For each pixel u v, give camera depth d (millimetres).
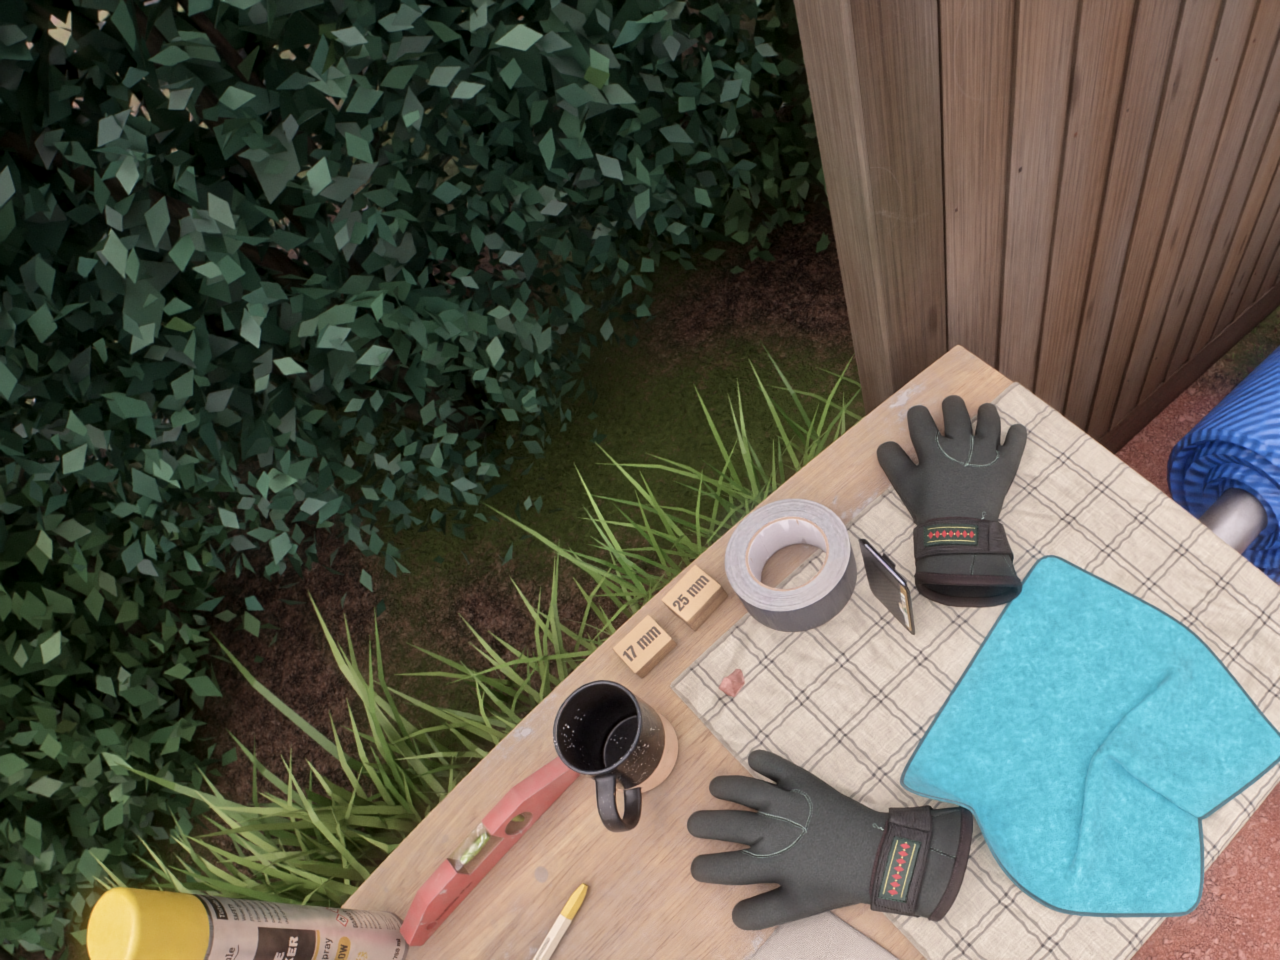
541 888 653
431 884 612
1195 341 1594
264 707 1666
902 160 603
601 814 590
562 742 604
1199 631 702
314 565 1790
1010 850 644
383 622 1721
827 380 1869
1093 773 649
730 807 670
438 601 1729
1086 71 669
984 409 760
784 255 2025
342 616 1734
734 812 637
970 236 761
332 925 547
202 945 411
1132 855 640
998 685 691
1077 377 1259
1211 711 676
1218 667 688
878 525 748
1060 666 694
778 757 660
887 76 517
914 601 721
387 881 658
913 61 521
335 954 543
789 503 702
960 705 687
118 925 362
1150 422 1794
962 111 605
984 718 682
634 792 648
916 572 692
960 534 681
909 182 631
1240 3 740
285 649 1714
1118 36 660
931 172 640
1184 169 969
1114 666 692
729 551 689
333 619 1732
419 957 636
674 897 647
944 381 802
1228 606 708
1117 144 809
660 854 659
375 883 658
